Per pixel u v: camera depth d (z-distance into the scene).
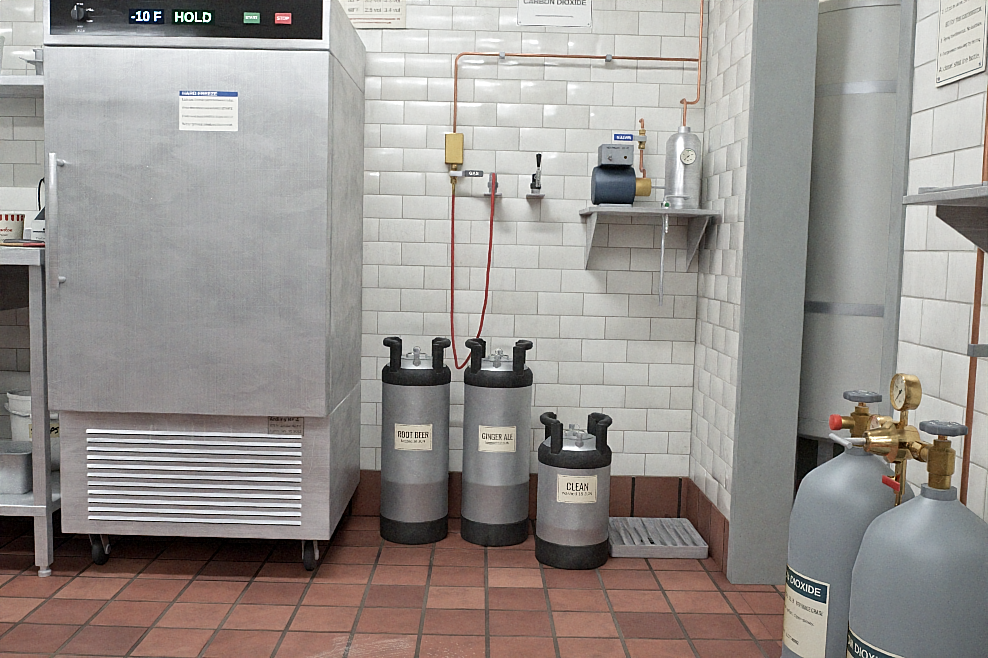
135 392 2.432
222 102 2.368
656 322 3.151
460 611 2.374
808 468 3.199
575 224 3.120
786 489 2.592
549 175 3.107
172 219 2.394
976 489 1.350
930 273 1.508
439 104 3.083
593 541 2.708
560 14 3.058
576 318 3.148
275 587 2.505
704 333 3.028
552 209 3.115
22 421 2.855
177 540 2.876
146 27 2.350
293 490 2.525
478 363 2.875
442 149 3.097
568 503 2.686
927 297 1.517
